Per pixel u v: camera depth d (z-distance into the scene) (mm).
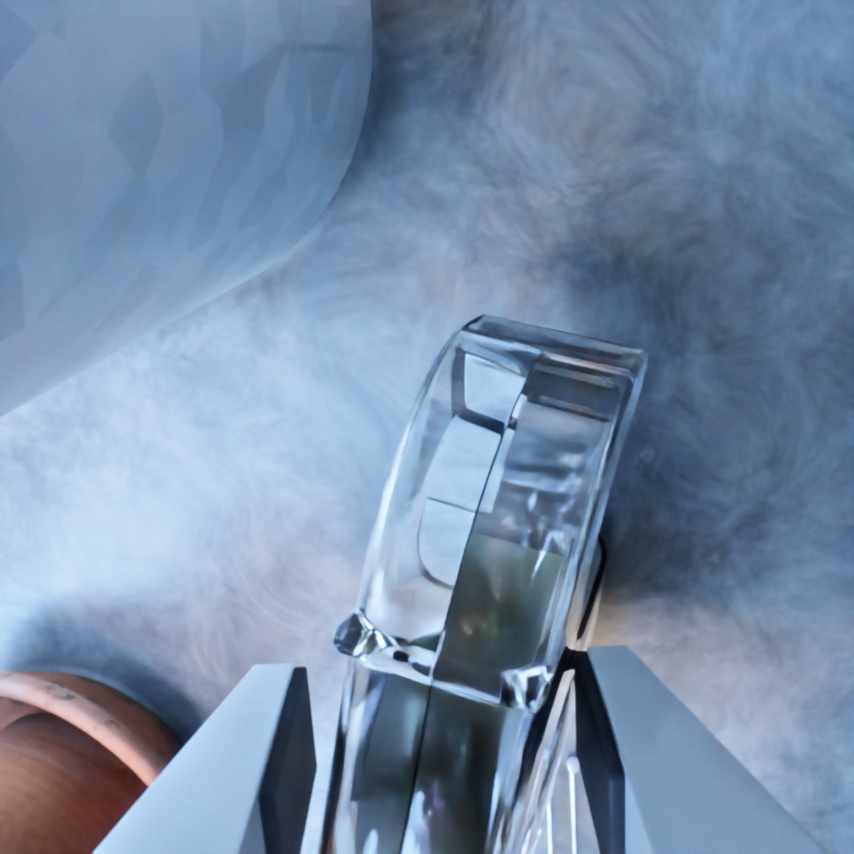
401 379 180
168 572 215
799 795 184
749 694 180
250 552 205
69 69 87
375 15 160
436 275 171
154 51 100
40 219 89
